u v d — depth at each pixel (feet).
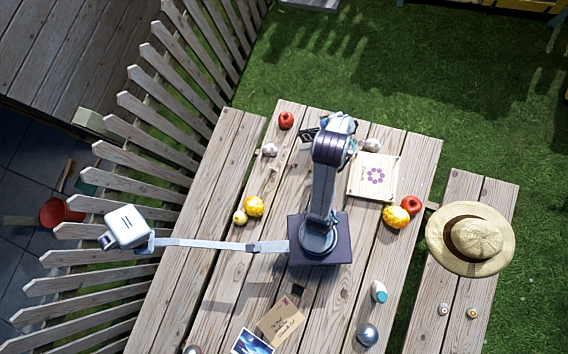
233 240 3.879
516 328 4.897
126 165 4.434
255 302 3.637
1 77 4.633
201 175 5.221
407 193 3.547
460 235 3.822
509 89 5.763
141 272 5.644
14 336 6.904
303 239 2.700
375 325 3.299
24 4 4.626
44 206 6.784
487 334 4.963
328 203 2.060
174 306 4.780
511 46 5.972
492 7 5.933
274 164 4.000
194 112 7.258
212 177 5.166
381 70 6.455
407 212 3.358
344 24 6.917
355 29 6.824
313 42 6.985
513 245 3.951
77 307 4.375
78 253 4.088
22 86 4.941
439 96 6.053
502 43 6.025
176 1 7.611
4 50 4.565
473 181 4.253
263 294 3.638
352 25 6.865
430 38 6.382
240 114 5.335
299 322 3.466
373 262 3.453
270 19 7.402
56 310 4.031
